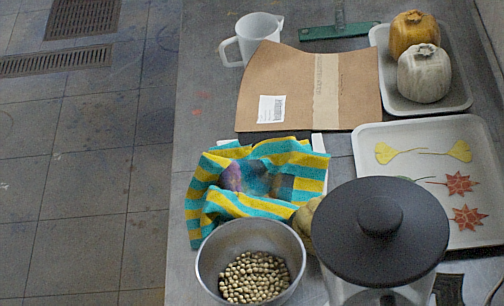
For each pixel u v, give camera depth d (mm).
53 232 2484
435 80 1423
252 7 1756
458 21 1639
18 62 3121
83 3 3349
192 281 1268
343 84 1532
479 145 1383
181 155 1465
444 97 1481
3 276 2384
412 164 1376
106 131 2775
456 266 1225
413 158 1386
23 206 2576
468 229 1266
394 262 796
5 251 2452
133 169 2632
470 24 1527
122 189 2575
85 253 2410
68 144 2754
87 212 2525
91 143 2743
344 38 1643
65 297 2305
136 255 2382
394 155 1394
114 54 3074
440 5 1683
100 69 3020
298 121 1476
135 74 2973
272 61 1553
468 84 1472
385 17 1676
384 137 1427
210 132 1498
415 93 1452
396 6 1698
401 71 1454
